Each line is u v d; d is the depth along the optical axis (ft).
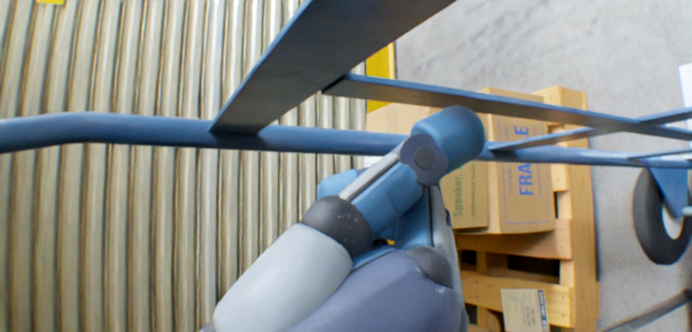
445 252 0.332
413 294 0.288
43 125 0.892
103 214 4.185
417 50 5.453
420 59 5.383
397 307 0.281
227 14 5.075
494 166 2.801
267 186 5.012
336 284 0.293
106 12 4.472
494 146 1.464
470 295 3.756
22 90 3.990
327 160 5.362
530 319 3.097
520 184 2.871
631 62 2.836
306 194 5.207
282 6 5.430
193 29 4.880
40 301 3.798
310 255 0.297
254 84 0.669
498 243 3.494
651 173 2.069
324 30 0.465
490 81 4.218
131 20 4.572
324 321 0.269
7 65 3.951
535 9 3.693
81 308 3.969
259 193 4.963
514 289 3.281
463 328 0.329
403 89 0.685
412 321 0.279
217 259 4.643
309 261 0.293
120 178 4.298
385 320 0.275
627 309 2.739
